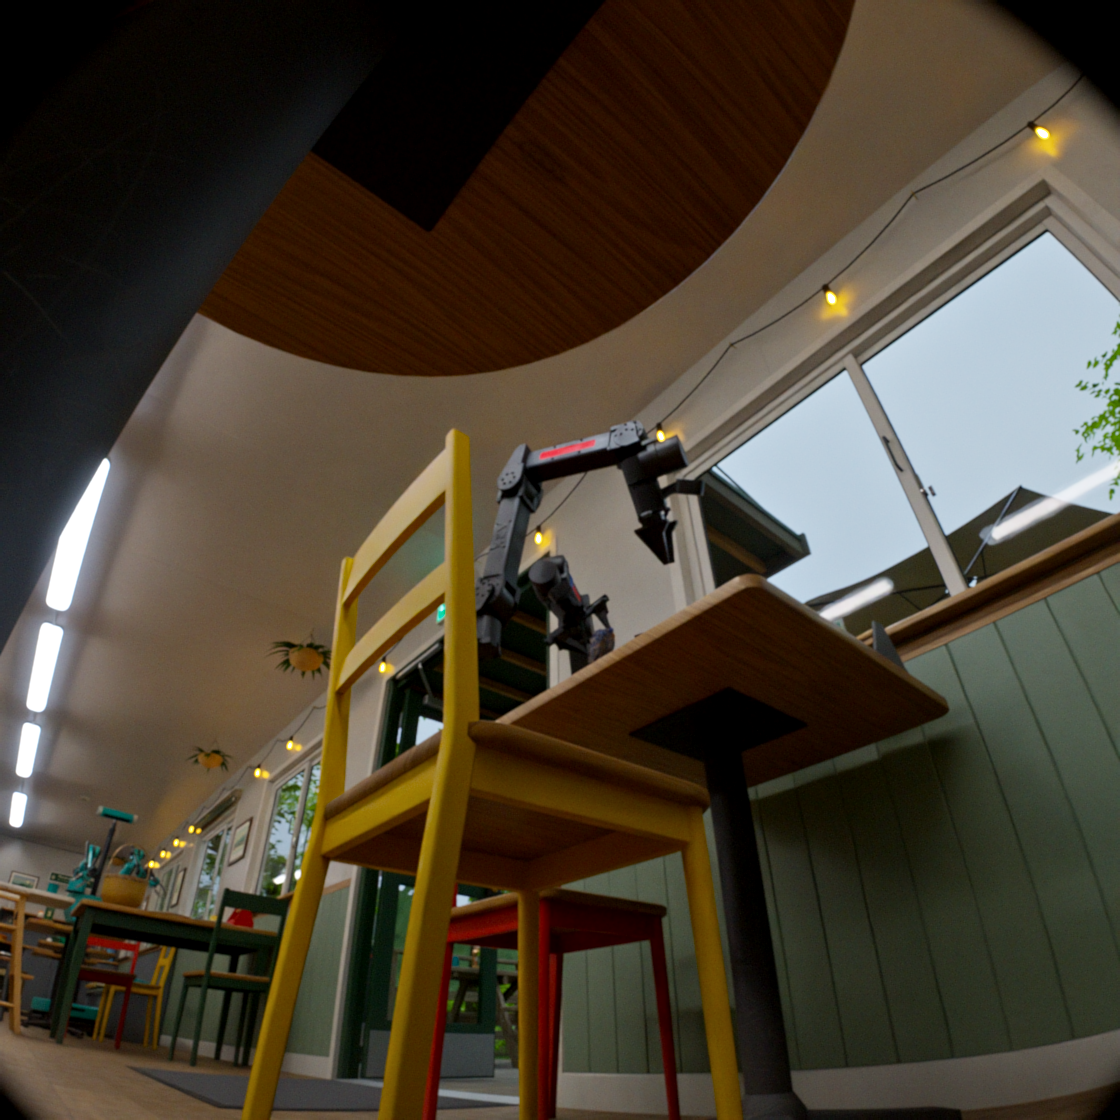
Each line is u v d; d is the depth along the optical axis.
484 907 1.373
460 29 0.394
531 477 1.312
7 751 5.918
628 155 0.471
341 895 3.311
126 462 2.955
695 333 2.494
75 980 2.947
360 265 0.538
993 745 1.240
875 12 1.587
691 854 0.779
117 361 0.110
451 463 0.837
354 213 0.501
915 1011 1.154
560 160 0.473
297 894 0.788
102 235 0.104
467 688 0.670
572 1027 1.798
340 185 0.482
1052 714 1.172
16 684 4.763
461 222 0.511
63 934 4.312
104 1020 4.086
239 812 5.573
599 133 0.457
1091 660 1.148
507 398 2.733
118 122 0.110
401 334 0.594
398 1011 0.489
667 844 0.820
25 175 0.090
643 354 2.569
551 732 1.318
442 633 3.539
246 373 2.592
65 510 0.104
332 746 0.906
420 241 0.523
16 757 6.040
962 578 1.513
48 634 4.032
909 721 1.309
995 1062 1.007
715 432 2.350
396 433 2.874
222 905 3.207
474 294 0.564
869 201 2.061
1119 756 1.055
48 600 3.737
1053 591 1.249
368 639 0.896
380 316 0.578
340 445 2.923
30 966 7.353
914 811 1.316
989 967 1.087
